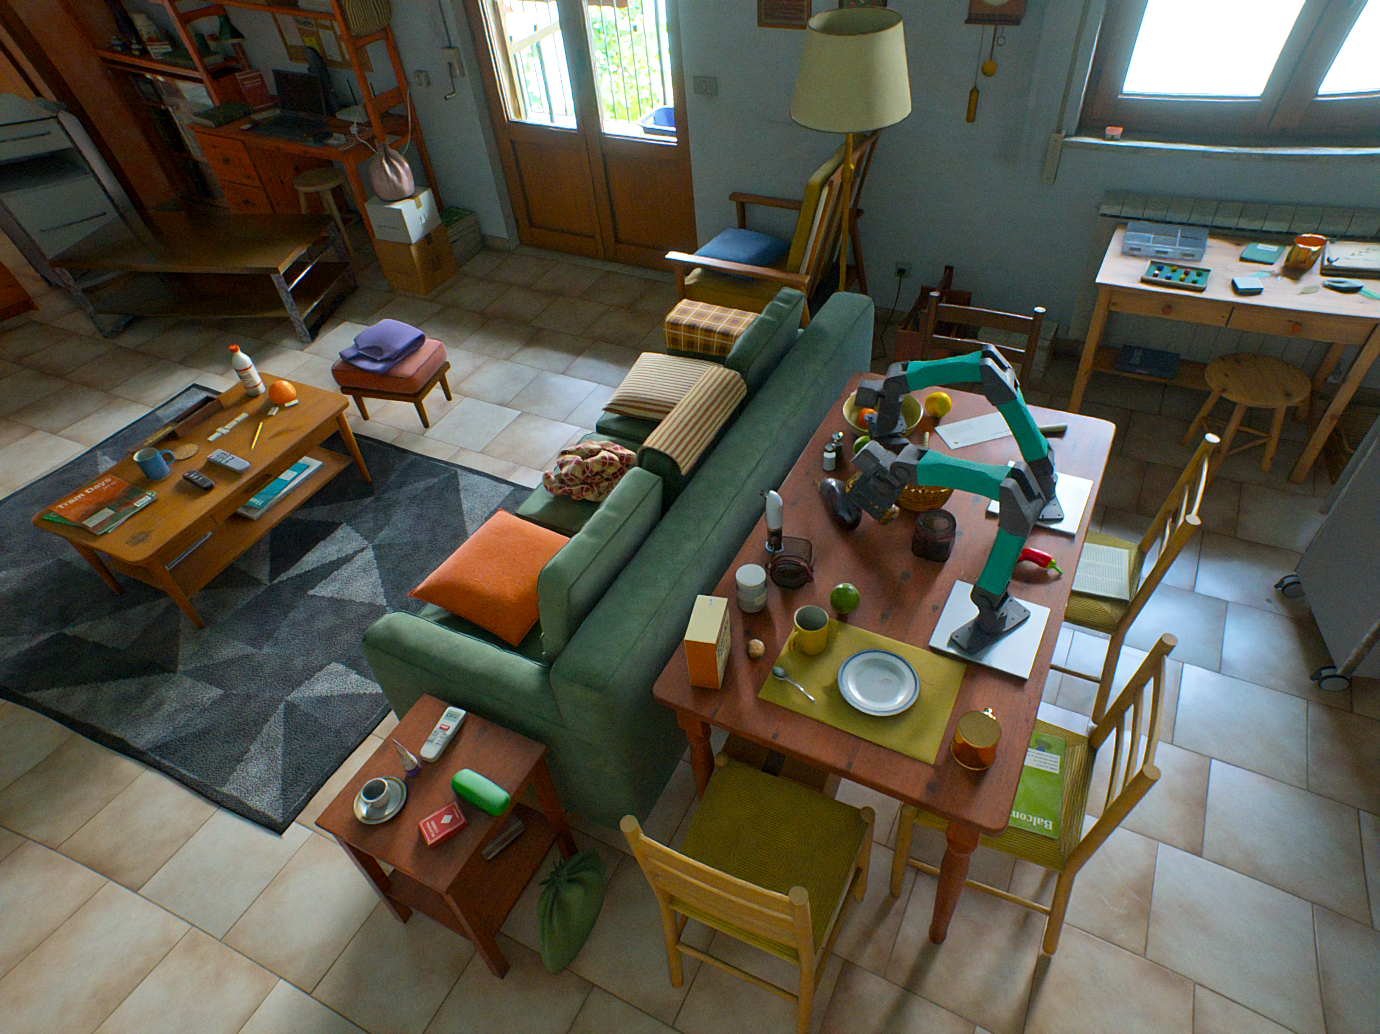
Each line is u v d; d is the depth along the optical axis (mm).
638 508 2321
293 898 2496
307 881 2528
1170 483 3455
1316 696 2735
